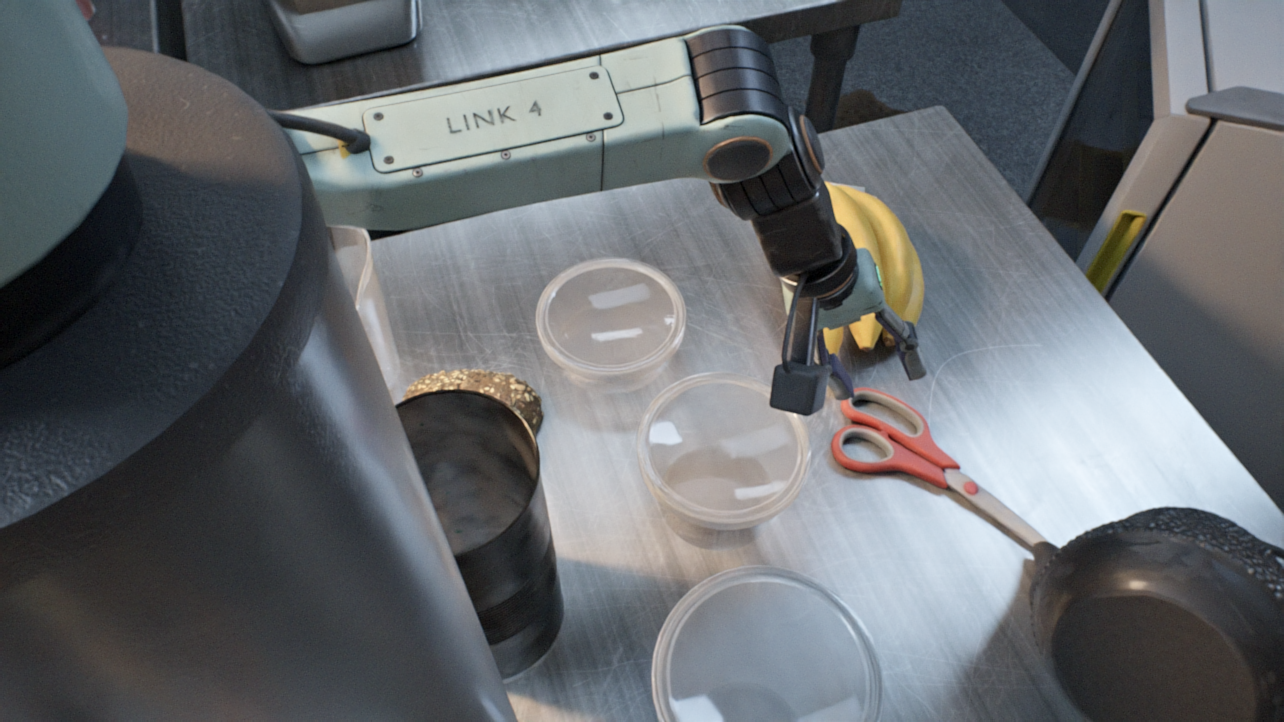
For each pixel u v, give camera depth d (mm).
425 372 764
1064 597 558
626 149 392
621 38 973
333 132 364
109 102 63
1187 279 1154
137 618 69
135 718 80
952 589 662
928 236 868
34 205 56
